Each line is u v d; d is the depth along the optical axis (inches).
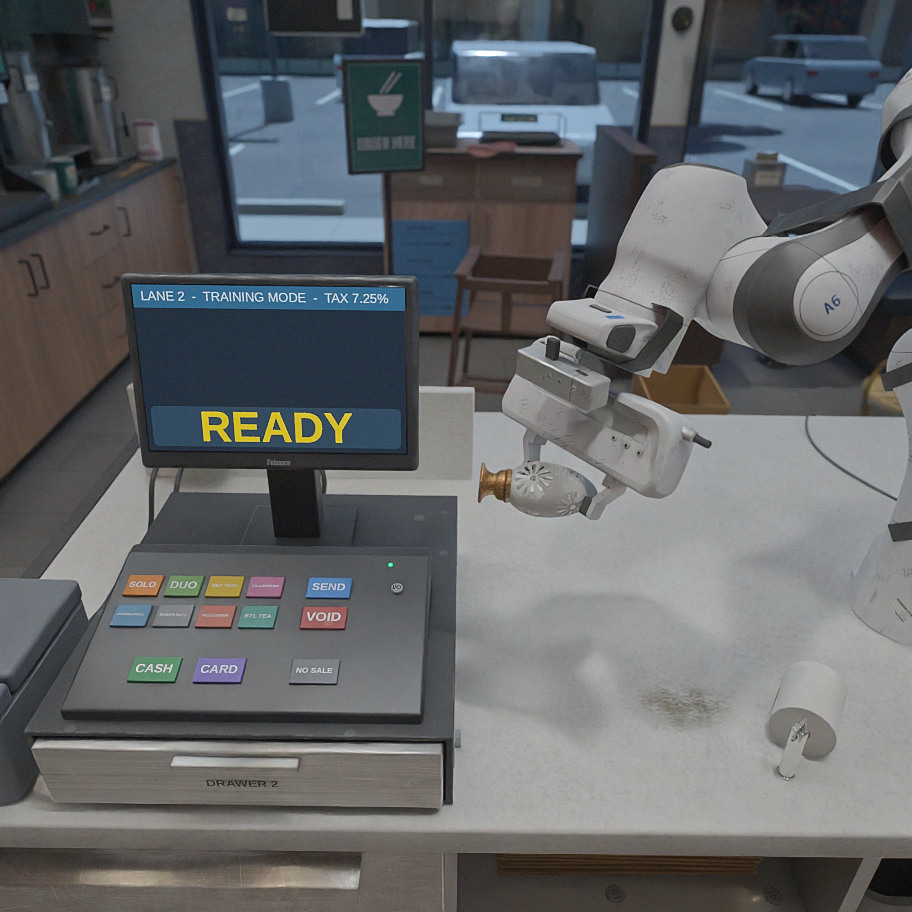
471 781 31.26
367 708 28.56
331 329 32.17
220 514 40.46
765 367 156.16
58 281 122.76
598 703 34.91
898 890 52.68
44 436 124.88
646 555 44.66
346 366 32.62
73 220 127.26
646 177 130.08
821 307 22.49
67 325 125.73
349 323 32.09
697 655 37.63
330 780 28.71
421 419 49.42
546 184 151.72
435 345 164.86
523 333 115.42
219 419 33.34
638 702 34.98
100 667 29.77
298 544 37.34
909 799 30.74
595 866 38.00
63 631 32.82
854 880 32.92
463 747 32.72
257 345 32.38
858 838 29.47
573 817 29.89
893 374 36.40
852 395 144.76
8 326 109.34
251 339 32.31
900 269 23.34
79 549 44.60
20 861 30.62
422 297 162.91
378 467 34.01
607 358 26.18
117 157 162.00
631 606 40.74
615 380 149.70
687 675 36.47
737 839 29.55
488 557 44.34
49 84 153.71
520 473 29.79
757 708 34.75
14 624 31.42
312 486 36.54
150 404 33.16
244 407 33.17
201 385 32.90
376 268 183.49
